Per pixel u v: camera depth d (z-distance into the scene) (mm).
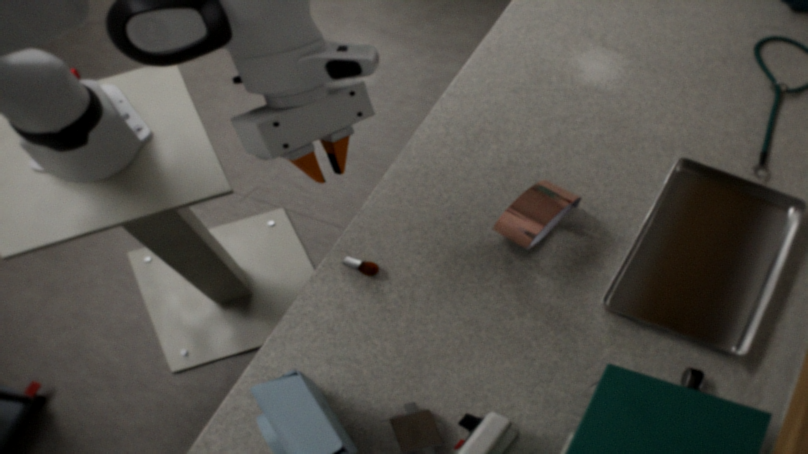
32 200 916
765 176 886
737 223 855
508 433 722
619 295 806
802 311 762
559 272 824
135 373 1635
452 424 733
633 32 1027
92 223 898
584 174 894
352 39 2184
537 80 974
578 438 626
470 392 751
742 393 747
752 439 622
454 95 959
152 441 1552
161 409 1591
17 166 945
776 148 918
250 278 1750
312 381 729
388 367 765
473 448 657
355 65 596
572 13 1046
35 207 910
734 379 756
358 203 1875
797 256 834
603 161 904
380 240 845
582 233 850
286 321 792
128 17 536
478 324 791
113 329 1691
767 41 1024
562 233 850
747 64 998
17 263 1782
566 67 987
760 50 1014
